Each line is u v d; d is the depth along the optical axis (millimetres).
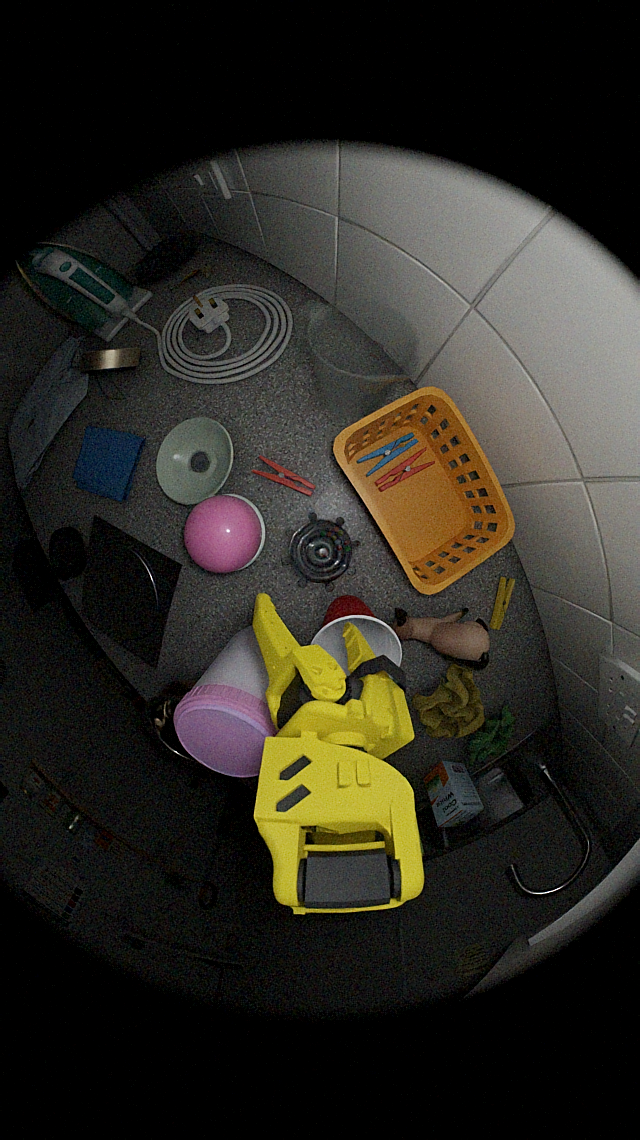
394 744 115
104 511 292
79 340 204
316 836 169
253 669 219
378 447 264
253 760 181
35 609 815
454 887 395
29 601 795
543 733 373
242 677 203
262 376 248
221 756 182
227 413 261
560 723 371
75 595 328
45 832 277
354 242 95
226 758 182
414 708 344
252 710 175
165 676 354
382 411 192
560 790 323
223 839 965
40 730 584
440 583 227
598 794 209
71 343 202
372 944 281
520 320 74
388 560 299
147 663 350
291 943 353
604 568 139
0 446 389
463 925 222
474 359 140
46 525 299
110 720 971
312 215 74
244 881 782
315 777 86
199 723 173
